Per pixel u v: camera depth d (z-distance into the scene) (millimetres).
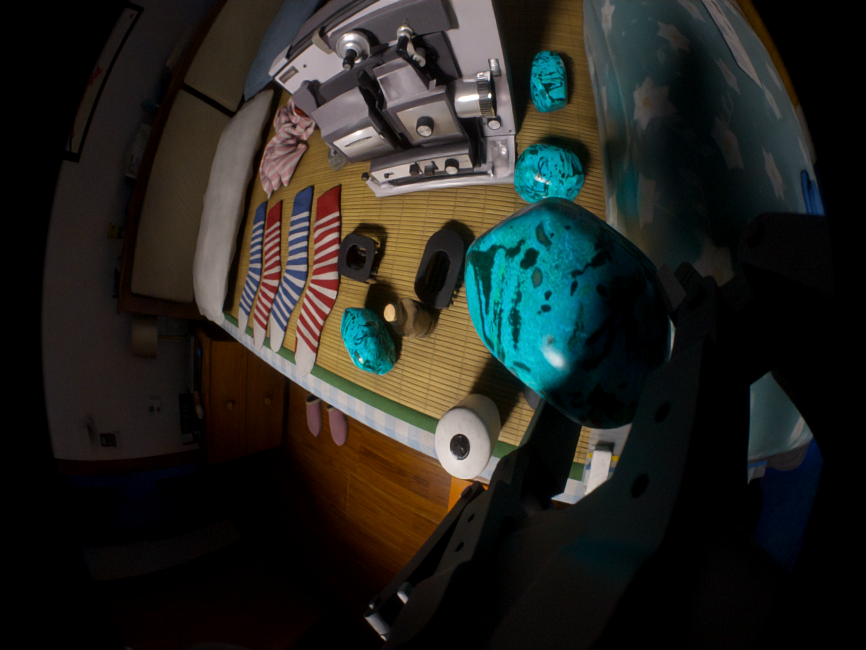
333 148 309
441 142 317
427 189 390
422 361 384
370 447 1009
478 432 243
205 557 941
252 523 1443
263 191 605
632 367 61
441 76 246
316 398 1114
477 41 204
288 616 913
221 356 789
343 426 1025
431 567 69
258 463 1365
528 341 79
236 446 868
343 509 1059
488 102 226
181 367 833
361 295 432
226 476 1636
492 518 51
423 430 384
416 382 386
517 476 71
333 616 1095
